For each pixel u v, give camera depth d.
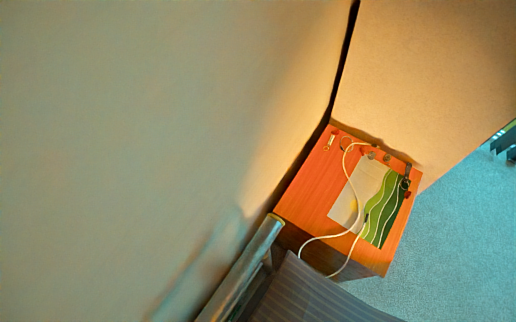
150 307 0.428
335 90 0.989
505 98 0.509
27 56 0.115
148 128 0.232
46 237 0.176
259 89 0.399
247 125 0.427
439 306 1.053
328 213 0.796
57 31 0.122
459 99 0.590
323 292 0.629
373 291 1.126
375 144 0.900
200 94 0.277
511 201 1.278
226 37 0.263
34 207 0.157
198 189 0.384
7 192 0.136
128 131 0.211
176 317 0.603
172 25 0.194
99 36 0.145
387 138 0.885
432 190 1.360
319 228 0.774
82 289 0.242
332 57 0.701
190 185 0.356
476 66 0.501
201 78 0.264
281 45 0.387
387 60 0.648
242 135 0.429
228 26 0.256
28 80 0.121
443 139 0.722
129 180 0.241
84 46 0.140
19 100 0.121
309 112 0.773
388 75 0.684
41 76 0.126
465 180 1.372
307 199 0.825
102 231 0.236
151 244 0.334
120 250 0.276
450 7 0.448
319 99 0.810
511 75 0.467
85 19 0.132
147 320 0.443
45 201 0.164
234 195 0.541
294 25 0.389
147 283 0.375
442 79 0.582
